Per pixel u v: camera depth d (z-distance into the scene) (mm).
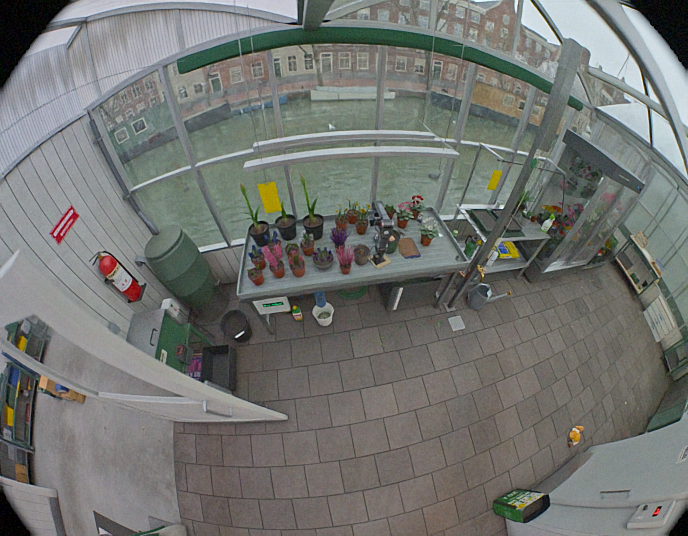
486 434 1652
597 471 786
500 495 1280
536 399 1778
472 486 1383
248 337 2204
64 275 735
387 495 1410
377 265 1801
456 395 1896
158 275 1617
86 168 823
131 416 1596
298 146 1546
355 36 804
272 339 2238
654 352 1735
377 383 1993
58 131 434
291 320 2366
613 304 2410
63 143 523
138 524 870
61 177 602
